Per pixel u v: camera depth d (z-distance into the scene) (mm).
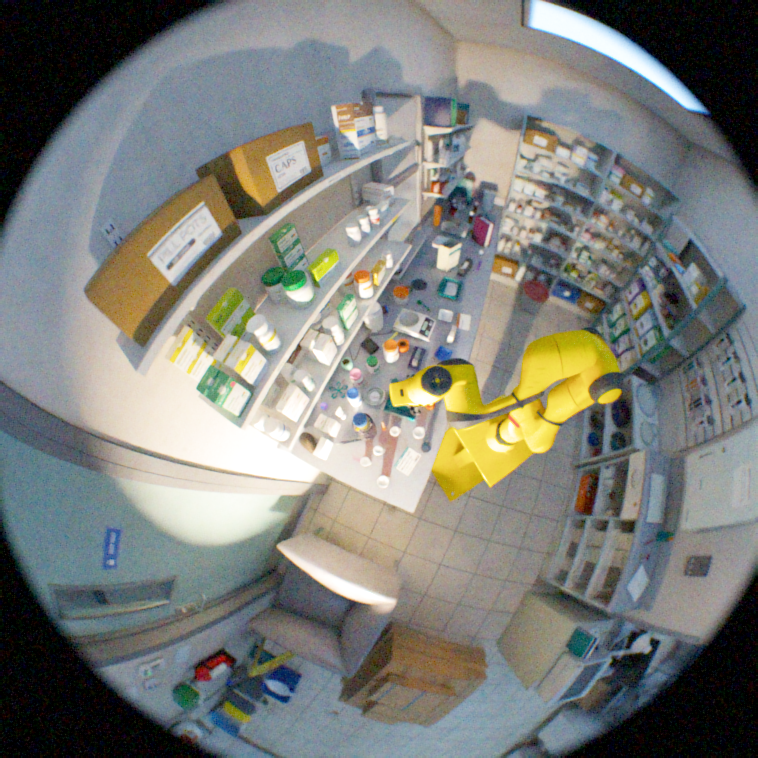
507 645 895
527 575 1293
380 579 1001
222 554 786
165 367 377
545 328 2300
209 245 252
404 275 1459
